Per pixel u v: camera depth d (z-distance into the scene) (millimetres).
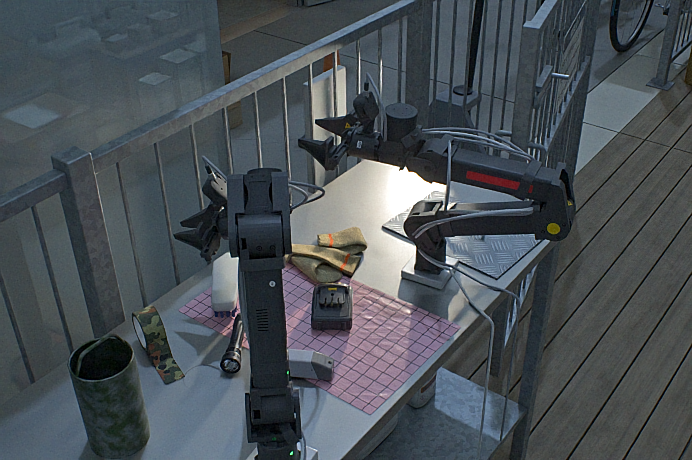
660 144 3822
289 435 1219
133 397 1265
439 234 1619
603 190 3484
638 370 2584
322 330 1552
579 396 2497
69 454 1311
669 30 4182
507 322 2620
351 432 1344
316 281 1664
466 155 1524
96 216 1474
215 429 1353
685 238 3181
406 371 1459
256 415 1253
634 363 2611
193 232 1481
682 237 3187
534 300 1983
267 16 5303
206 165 1415
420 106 2293
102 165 1459
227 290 1584
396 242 1790
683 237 3187
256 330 1169
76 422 1368
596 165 3661
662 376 2560
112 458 1301
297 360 1423
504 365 2615
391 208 1903
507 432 2096
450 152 1507
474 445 2063
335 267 1691
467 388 2228
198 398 1412
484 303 1614
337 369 1466
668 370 2581
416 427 2116
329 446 1320
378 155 1577
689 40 4548
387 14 2029
